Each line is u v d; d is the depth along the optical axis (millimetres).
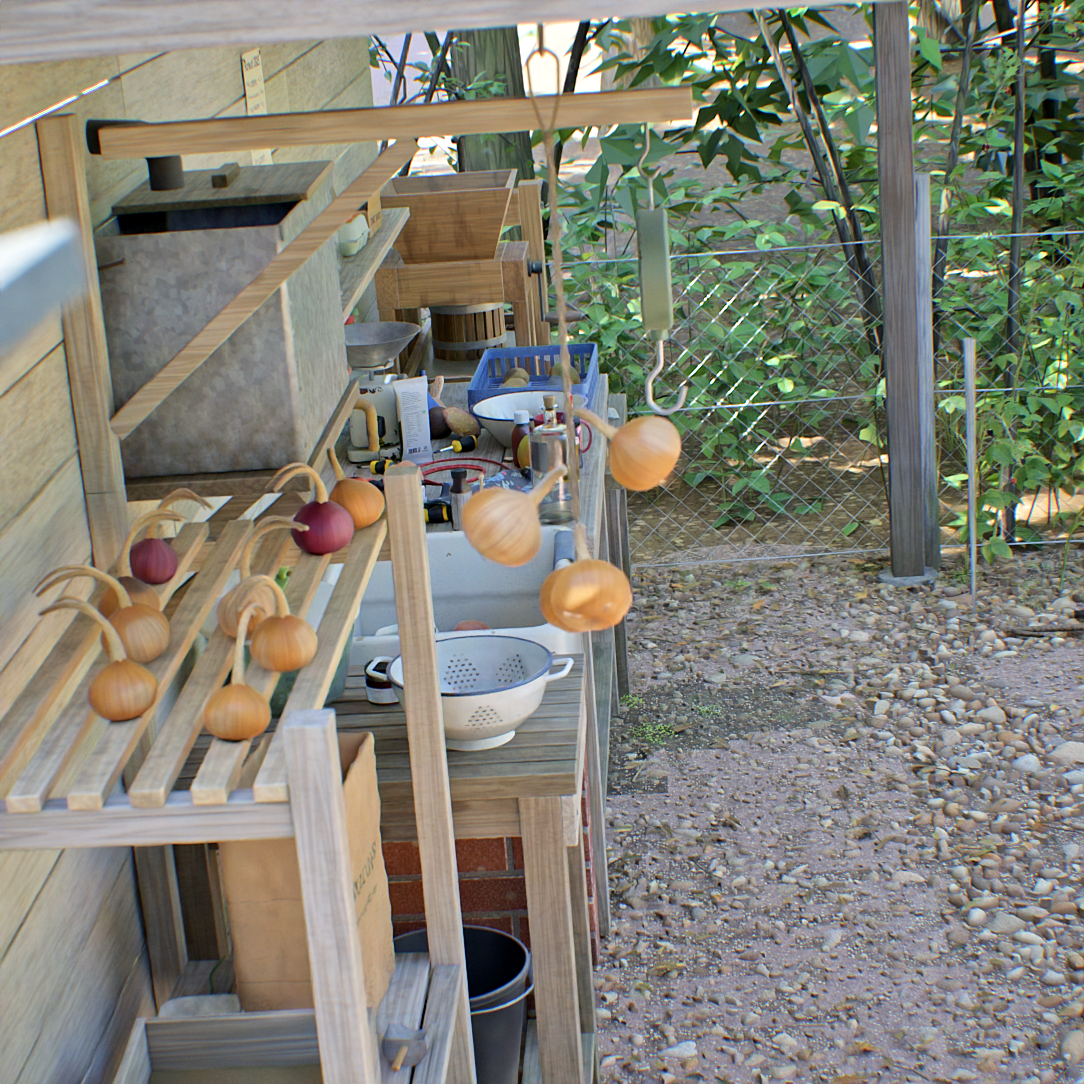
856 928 4657
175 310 3162
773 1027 4304
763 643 6281
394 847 3950
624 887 4878
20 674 2776
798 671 6022
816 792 5306
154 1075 2891
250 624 2639
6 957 2650
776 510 7331
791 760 5496
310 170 3510
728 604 6605
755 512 6850
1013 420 6789
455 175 5889
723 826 5172
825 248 7864
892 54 6224
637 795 5367
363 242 5028
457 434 5116
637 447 2150
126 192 3443
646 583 6788
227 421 3206
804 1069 4150
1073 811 5100
